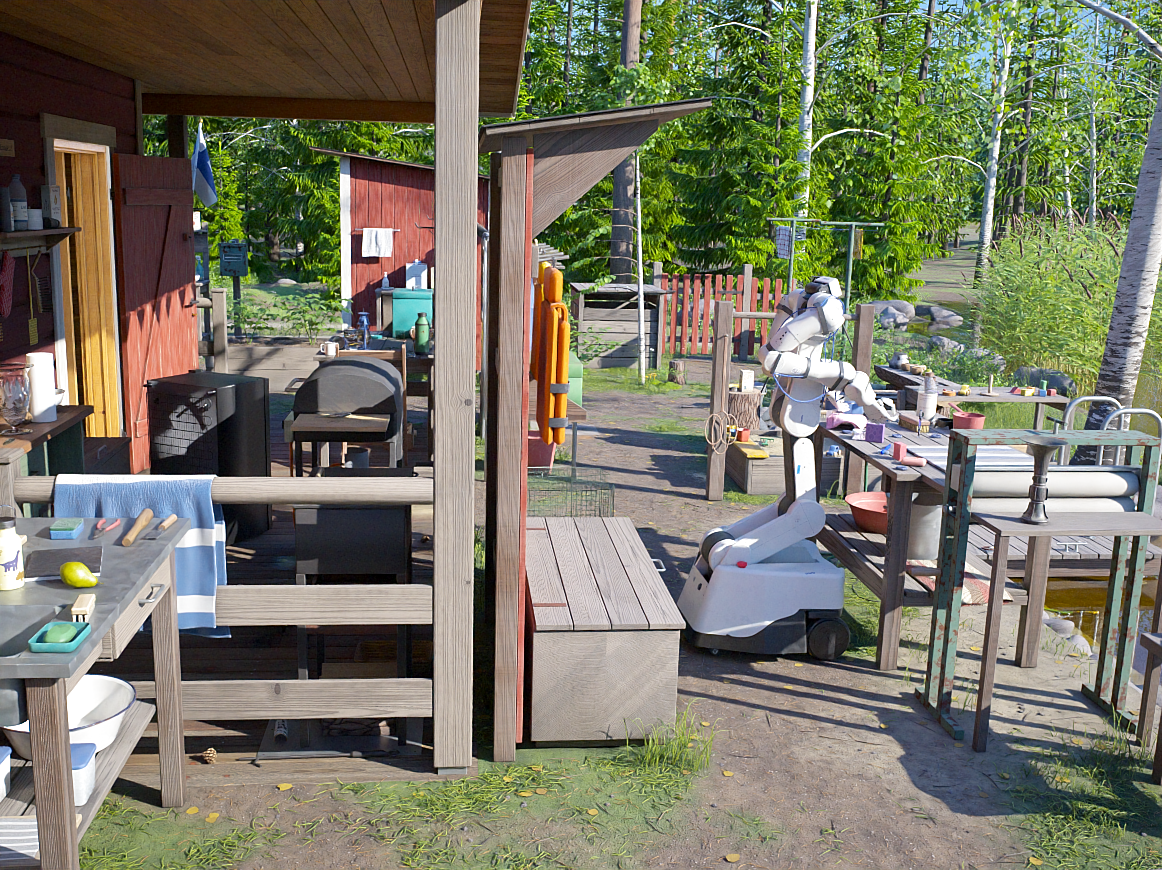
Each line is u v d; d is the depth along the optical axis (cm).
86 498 330.7
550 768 371.7
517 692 369.9
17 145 553.9
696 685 439.3
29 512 415.6
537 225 342.1
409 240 1165.6
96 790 284.6
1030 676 455.2
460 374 337.5
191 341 795.6
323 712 355.0
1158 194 726.2
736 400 827.3
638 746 388.1
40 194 586.0
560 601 390.7
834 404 518.1
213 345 906.9
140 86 761.8
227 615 345.6
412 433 832.3
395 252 1166.7
